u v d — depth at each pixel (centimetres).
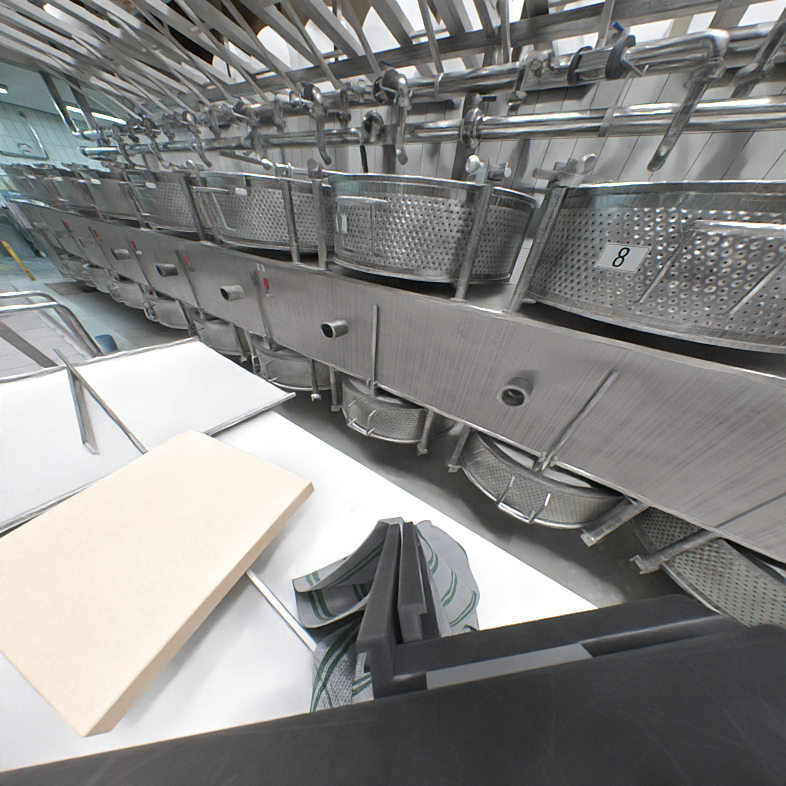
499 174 51.4
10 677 20.2
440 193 59.3
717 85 95.0
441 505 119.3
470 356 76.7
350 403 117.6
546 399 70.7
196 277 144.9
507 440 84.6
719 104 73.2
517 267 158.1
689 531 75.2
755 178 100.3
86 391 49.0
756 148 97.1
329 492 36.3
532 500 85.2
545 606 27.4
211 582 20.9
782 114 69.0
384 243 68.1
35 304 83.3
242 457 31.1
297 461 40.3
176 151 208.4
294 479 29.1
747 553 65.0
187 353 64.4
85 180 142.5
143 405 47.5
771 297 39.5
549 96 117.7
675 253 38.0
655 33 164.3
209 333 164.0
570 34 110.9
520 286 61.3
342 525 32.6
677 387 54.1
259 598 25.8
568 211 53.8
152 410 46.5
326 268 92.7
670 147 78.2
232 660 22.1
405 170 164.6
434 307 75.1
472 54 130.2
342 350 107.6
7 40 209.2
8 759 17.4
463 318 72.0
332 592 26.2
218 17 146.5
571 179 47.8
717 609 71.4
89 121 319.4
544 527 114.8
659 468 64.0
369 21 187.3
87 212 223.1
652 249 43.2
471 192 59.8
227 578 21.6
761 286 35.5
